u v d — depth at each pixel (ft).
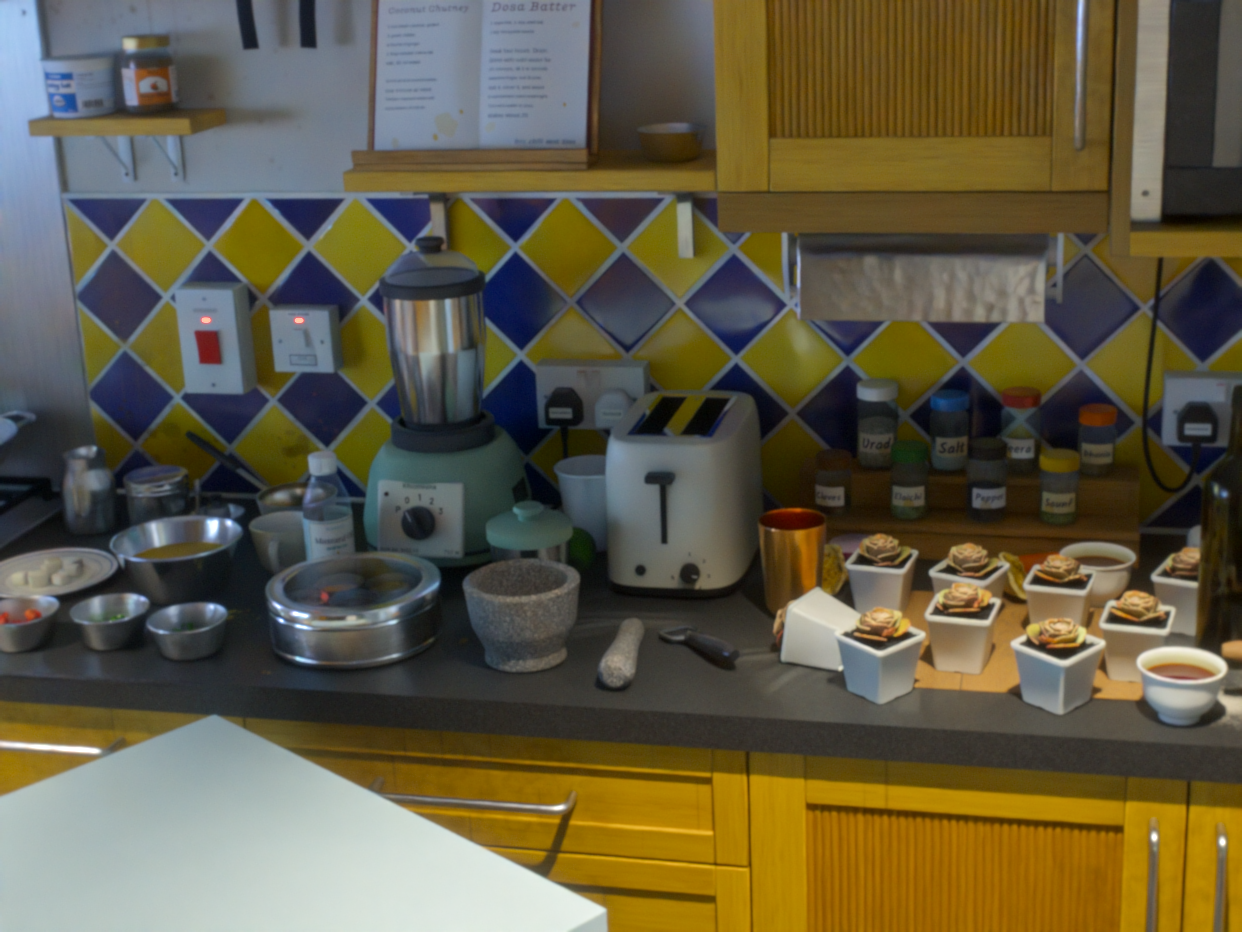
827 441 8.127
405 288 7.546
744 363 8.112
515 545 7.186
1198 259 7.549
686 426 7.487
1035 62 6.459
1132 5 6.042
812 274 7.345
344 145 8.257
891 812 6.420
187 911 5.398
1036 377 7.838
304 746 6.866
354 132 8.229
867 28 6.553
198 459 8.860
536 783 6.708
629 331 8.185
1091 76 6.418
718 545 7.321
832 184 6.731
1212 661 6.226
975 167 6.599
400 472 7.696
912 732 6.256
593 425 8.233
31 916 5.408
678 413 7.651
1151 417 7.778
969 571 6.957
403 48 7.760
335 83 8.182
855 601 7.138
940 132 6.603
